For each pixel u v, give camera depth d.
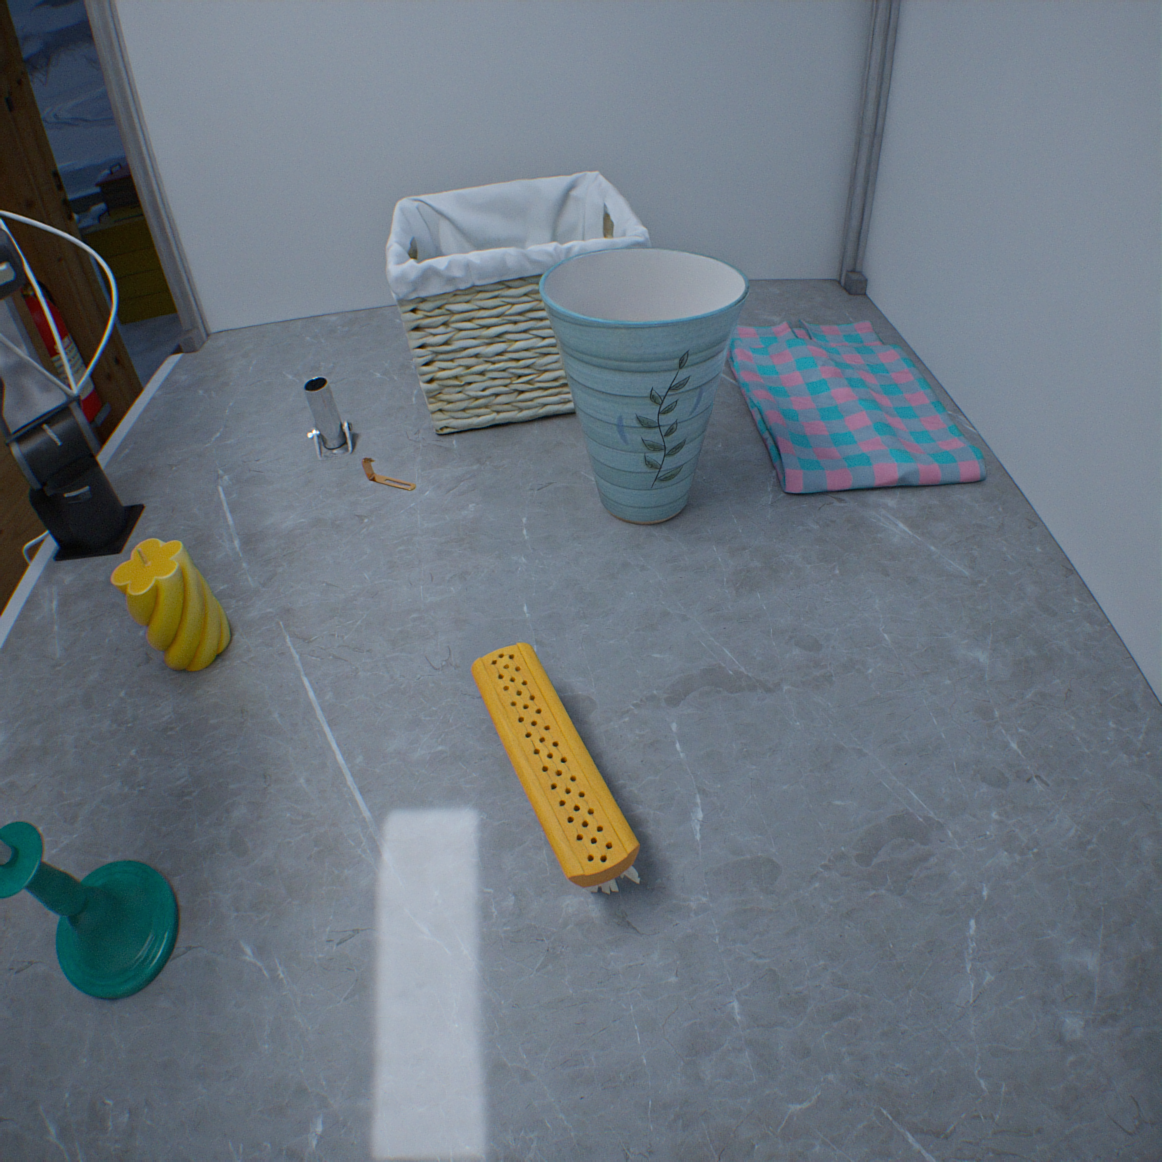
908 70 0.803
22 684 0.519
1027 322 0.671
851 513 0.694
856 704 0.537
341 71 0.777
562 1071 0.351
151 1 0.647
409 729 0.515
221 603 0.599
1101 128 0.501
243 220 0.889
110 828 0.435
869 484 0.711
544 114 0.869
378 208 0.922
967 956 0.396
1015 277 0.677
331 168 0.867
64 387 0.551
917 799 0.478
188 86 0.739
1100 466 0.589
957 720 0.525
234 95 0.764
